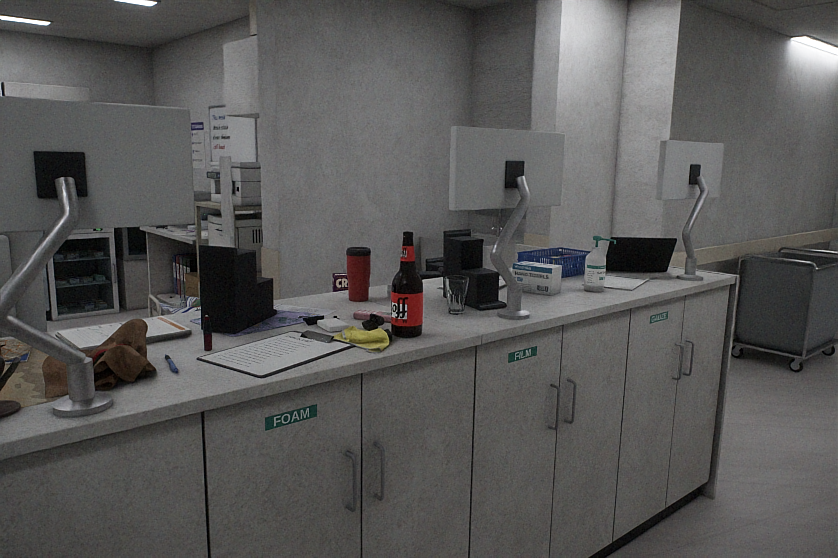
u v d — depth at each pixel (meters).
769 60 5.283
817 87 6.020
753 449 3.531
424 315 1.982
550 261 2.623
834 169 6.635
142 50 6.628
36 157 1.122
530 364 1.976
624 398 2.372
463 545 1.899
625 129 4.453
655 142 4.297
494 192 1.891
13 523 1.107
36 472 1.118
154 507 1.266
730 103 4.958
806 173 6.162
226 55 4.584
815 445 3.597
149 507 1.260
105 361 1.303
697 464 2.869
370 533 1.650
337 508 1.567
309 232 4.104
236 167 4.447
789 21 4.910
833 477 3.230
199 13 5.023
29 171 1.123
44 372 1.324
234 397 1.321
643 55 4.296
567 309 2.100
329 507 1.551
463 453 1.837
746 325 5.085
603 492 2.375
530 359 1.972
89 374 1.199
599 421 2.283
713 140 4.871
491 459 1.923
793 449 3.541
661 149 2.484
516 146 1.922
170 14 5.078
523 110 4.481
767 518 2.842
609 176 4.511
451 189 1.799
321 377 1.454
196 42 5.832
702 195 2.597
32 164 1.124
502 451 1.951
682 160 2.564
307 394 1.460
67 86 6.240
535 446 2.057
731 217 5.265
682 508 2.911
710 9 4.554
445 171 4.779
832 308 5.067
